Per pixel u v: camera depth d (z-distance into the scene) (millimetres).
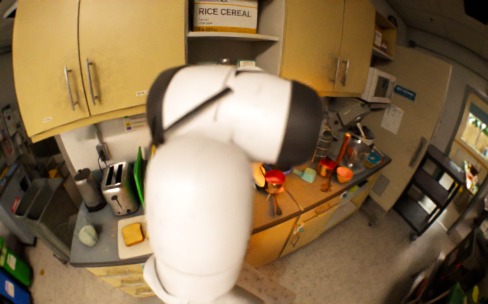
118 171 793
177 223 108
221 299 204
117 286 689
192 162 112
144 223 725
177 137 146
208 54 844
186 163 111
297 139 156
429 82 864
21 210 530
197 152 119
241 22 659
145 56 480
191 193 105
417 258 1099
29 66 228
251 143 166
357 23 717
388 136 1448
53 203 745
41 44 225
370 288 1016
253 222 806
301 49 699
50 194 861
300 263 1384
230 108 156
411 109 1130
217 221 113
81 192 658
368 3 653
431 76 823
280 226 927
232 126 160
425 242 1236
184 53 533
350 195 1492
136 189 852
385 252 1321
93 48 371
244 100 154
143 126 914
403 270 1050
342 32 721
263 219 822
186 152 118
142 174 820
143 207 783
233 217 120
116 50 419
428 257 1033
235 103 155
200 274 125
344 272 1238
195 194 105
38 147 1625
